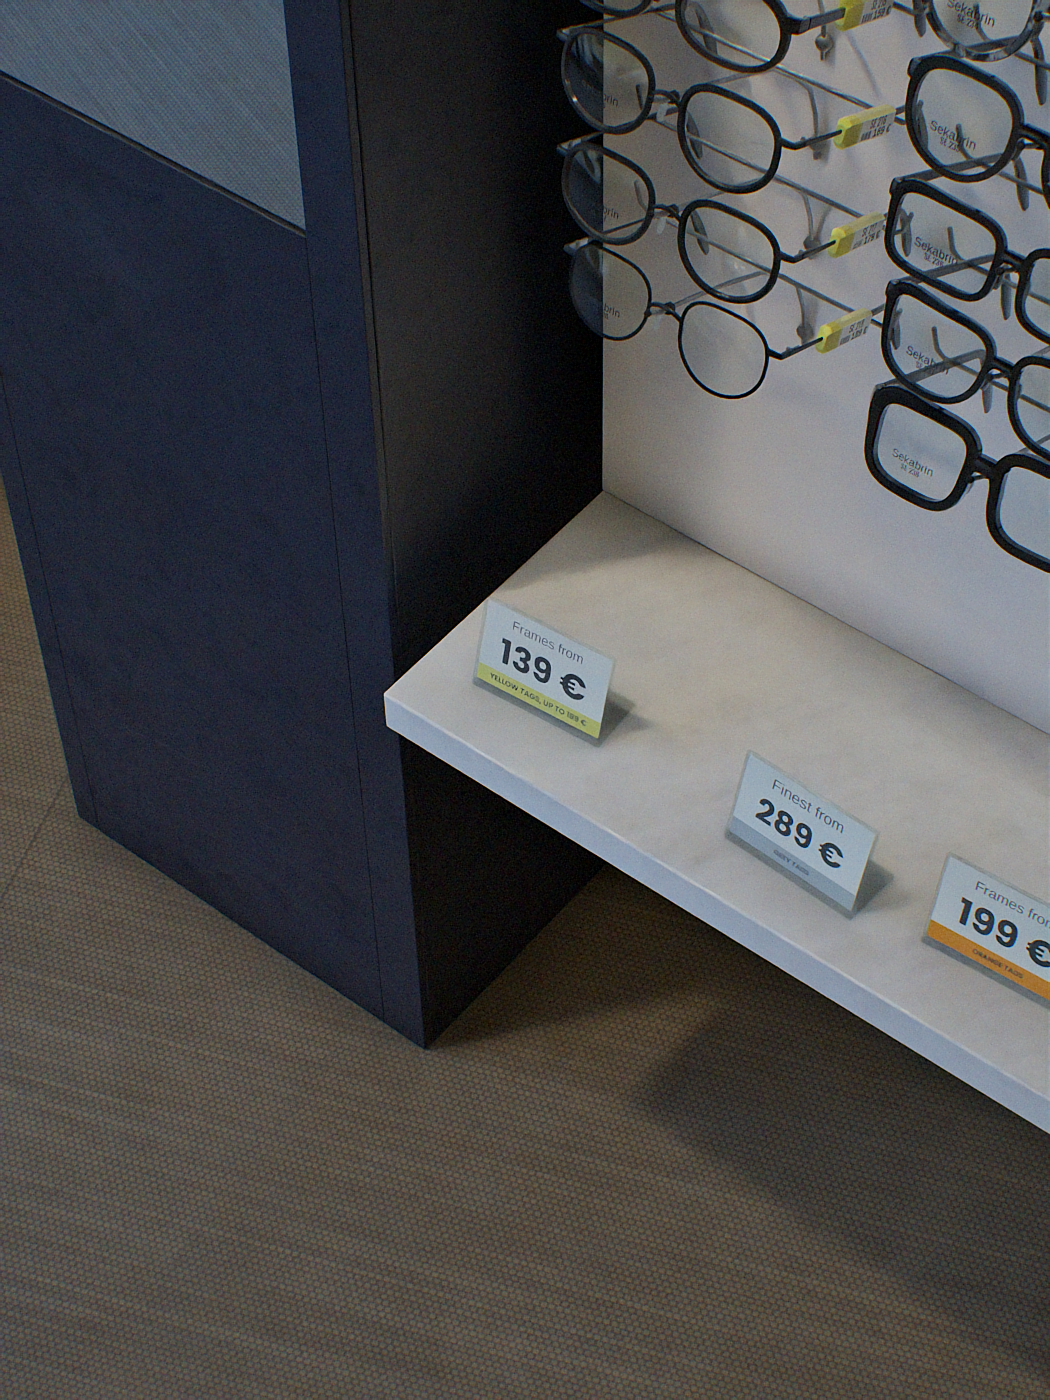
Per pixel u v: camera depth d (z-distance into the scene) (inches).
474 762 63.96
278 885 80.14
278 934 82.27
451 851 75.68
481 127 59.57
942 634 63.75
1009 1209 77.04
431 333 61.97
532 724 64.04
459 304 62.34
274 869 79.64
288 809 76.64
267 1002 81.97
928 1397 73.42
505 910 80.52
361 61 54.90
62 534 75.12
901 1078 79.88
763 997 81.78
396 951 77.80
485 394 65.23
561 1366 74.20
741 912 60.52
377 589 66.17
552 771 63.13
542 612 66.29
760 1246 76.44
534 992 82.04
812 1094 79.59
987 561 61.16
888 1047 80.57
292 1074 80.33
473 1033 81.14
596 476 71.92
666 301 62.72
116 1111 79.61
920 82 46.54
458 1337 74.81
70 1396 73.86
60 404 70.64
